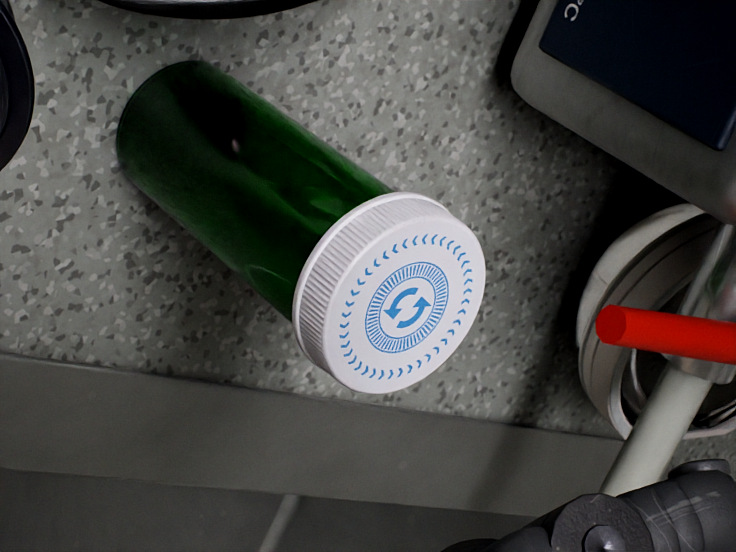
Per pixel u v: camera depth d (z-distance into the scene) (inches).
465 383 23.63
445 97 21.09
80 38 17.88
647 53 18.87
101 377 19.87
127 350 20.06
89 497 30.37
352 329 15.95
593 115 19.50
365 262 15.66
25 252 18.67
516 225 22.80
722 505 9.08
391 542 31.48
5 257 18.56
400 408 23.09
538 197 22.80
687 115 18.39
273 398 21.55
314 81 19.85
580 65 19.54
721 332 18.30
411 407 23.23
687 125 18.38
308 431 22.16
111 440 20.37
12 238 18.50
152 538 31.66
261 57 19.28
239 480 21.85
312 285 15.84
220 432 21.30
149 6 16.57
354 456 22.85
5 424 19.39
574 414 25.27
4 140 13.63
